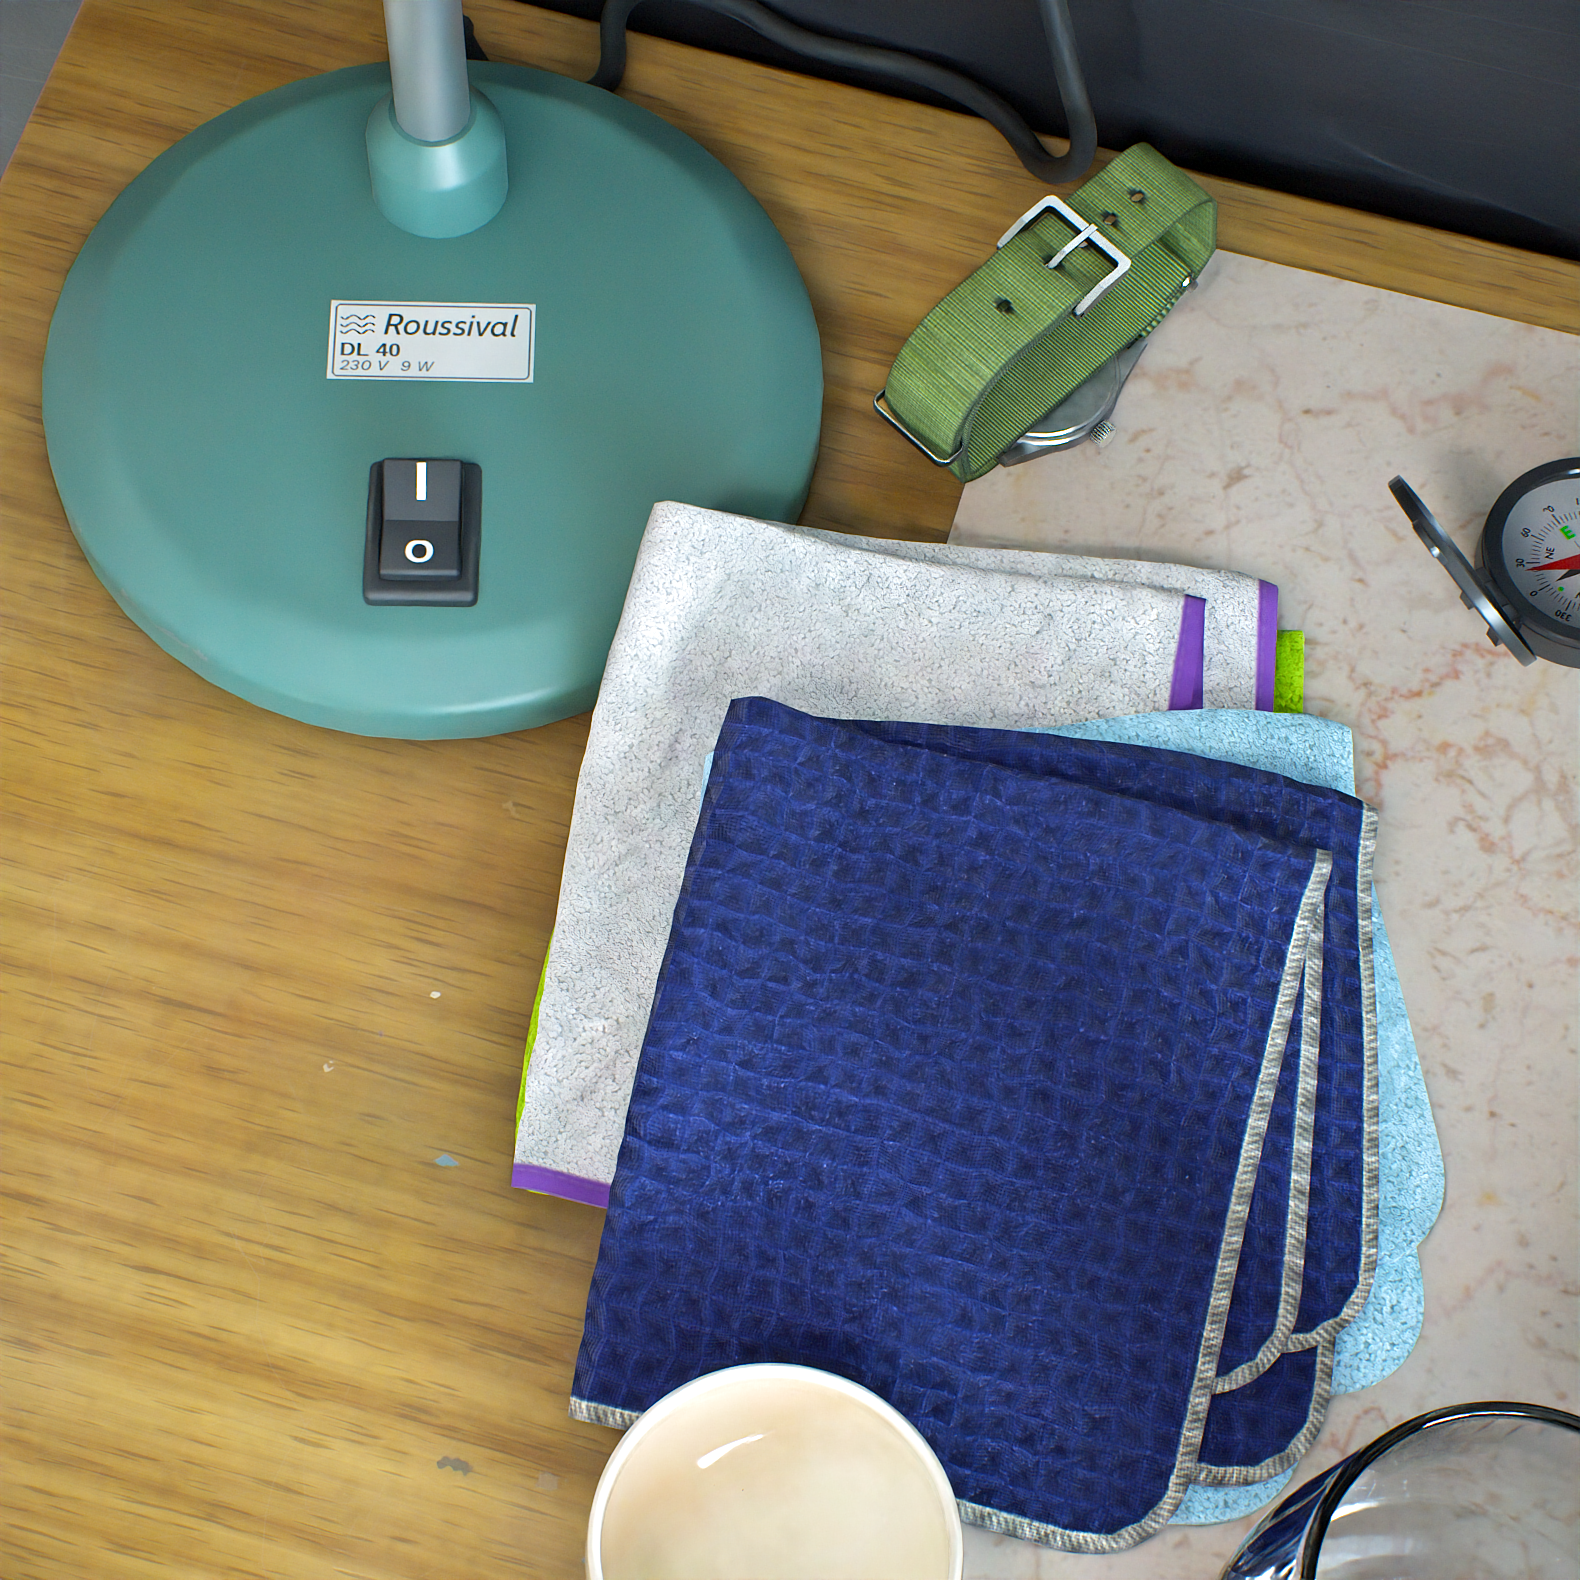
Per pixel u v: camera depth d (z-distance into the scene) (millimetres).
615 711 773
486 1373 740
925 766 758
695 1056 734
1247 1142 741
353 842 791
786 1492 720
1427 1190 757
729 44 904
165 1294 746
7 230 858
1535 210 875
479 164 811
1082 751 766
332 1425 735
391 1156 760
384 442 802
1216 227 827
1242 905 756
